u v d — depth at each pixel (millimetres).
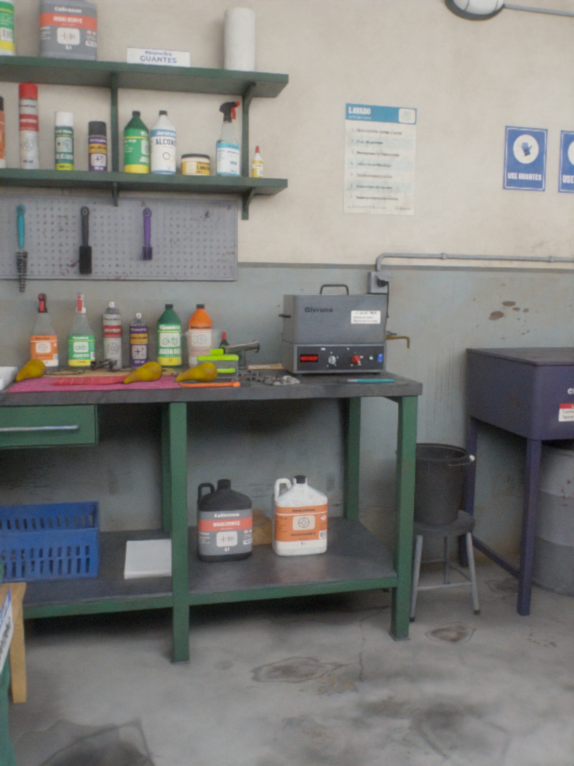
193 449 2814
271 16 2660
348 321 2418
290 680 2160
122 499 2777
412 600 2551
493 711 2002
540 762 1779
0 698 859
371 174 2825
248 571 2386
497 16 2858
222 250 2718
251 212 2742
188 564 2439
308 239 2806
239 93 2634
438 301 2964
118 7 2535
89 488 2742
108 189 2613
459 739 1875
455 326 2996
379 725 1937
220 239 2711
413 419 2315
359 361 2416
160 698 2054
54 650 2314
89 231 2600
